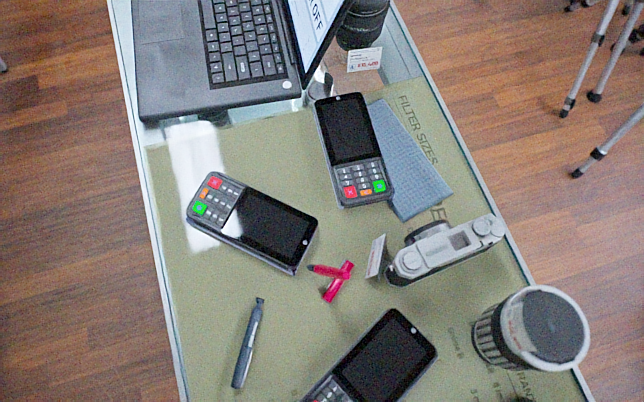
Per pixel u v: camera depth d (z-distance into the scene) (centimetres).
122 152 171.7
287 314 60.2
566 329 46.6
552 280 153.3
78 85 183.4
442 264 56.0
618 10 199.4
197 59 74.0
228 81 72.3
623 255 156.7
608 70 172.3
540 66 187.6
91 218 161.5
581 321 46.9
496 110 179.3
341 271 50.8
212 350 58.4
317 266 57.3
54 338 145.7
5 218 161.4
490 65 187.7
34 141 173.4
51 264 155.0
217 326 59.6
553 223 161.1
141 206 163.3
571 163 170.3
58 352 144.0
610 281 153.2
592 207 163.5
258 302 59.7
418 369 55.5
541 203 164.1
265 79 72.5
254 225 62.6
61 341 145.3
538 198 164.8
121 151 171.9
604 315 148.9
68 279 153.0
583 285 152.6
